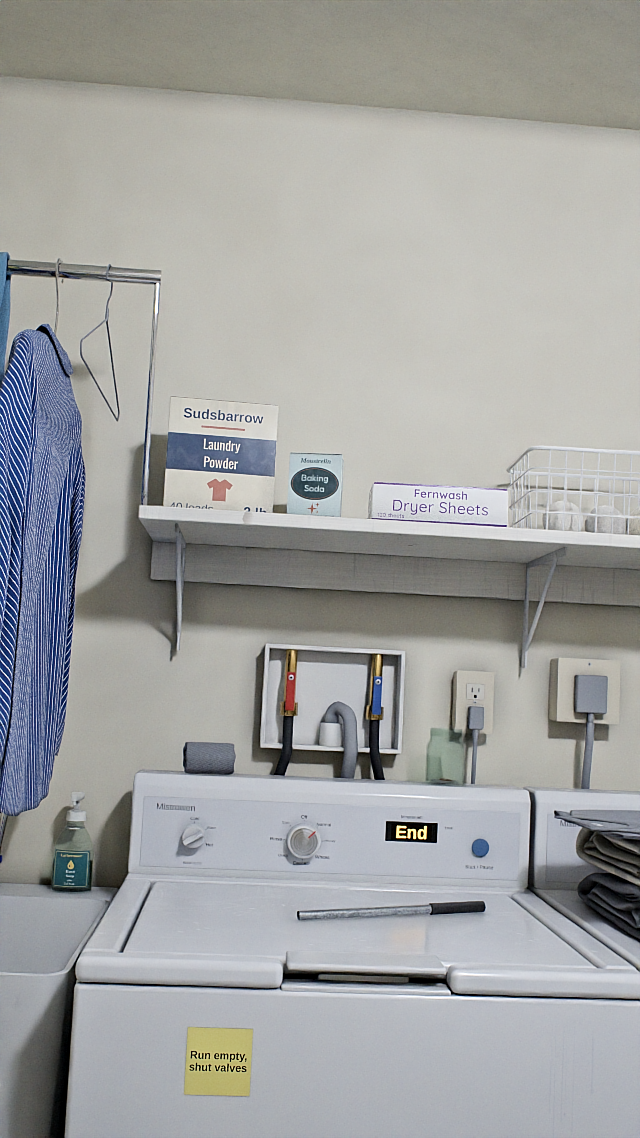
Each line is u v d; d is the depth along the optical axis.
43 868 1.946
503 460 2.078
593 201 2.142
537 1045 1.271
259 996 1.254
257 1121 1.241
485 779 2.018
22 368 1.497
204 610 2.010
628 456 2.097
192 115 2.099
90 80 2.083
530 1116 1.263
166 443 2.035
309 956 1.295
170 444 1.857
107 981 1.242
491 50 1.920
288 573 2.007
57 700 1.829
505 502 1.804
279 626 2.018
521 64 1.959
